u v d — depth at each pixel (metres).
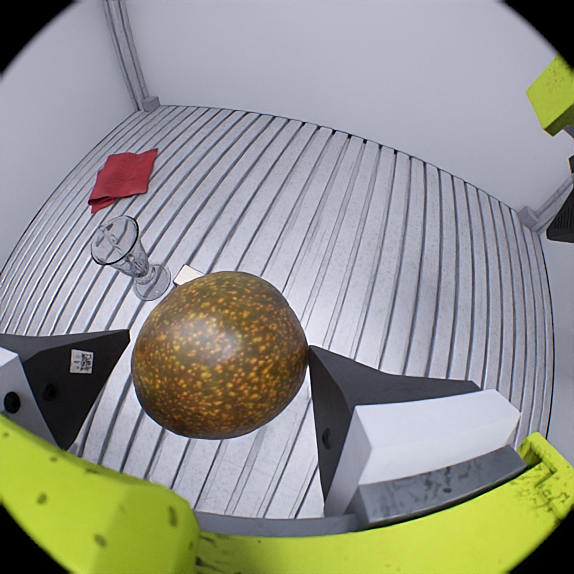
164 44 0.379
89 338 0.072
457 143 0.413
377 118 0.449
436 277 0.368
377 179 0.450
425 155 0.478
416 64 0.308
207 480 0.251
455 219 0.438
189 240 0.373
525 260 0.402
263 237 0.380
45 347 0.051
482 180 0.454
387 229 0.400
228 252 0.367
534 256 0.410
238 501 0.234
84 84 0.348
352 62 0.354
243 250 0.370
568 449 0.186
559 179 0.319
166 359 0.079
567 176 0.299
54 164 0.392
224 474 0.248
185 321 0.081
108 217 0.390
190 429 0.083
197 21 0.322
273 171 0.442
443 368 0.310
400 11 0.225
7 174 0.274
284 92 0.464
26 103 0.233
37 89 0.238
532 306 0.357
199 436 0.087
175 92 0.518
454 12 0.180
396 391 0.051
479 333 0.332
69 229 0.379
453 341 0.331
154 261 0.356
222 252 0.381
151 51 0.398
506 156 0.369
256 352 0.083
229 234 0.386
